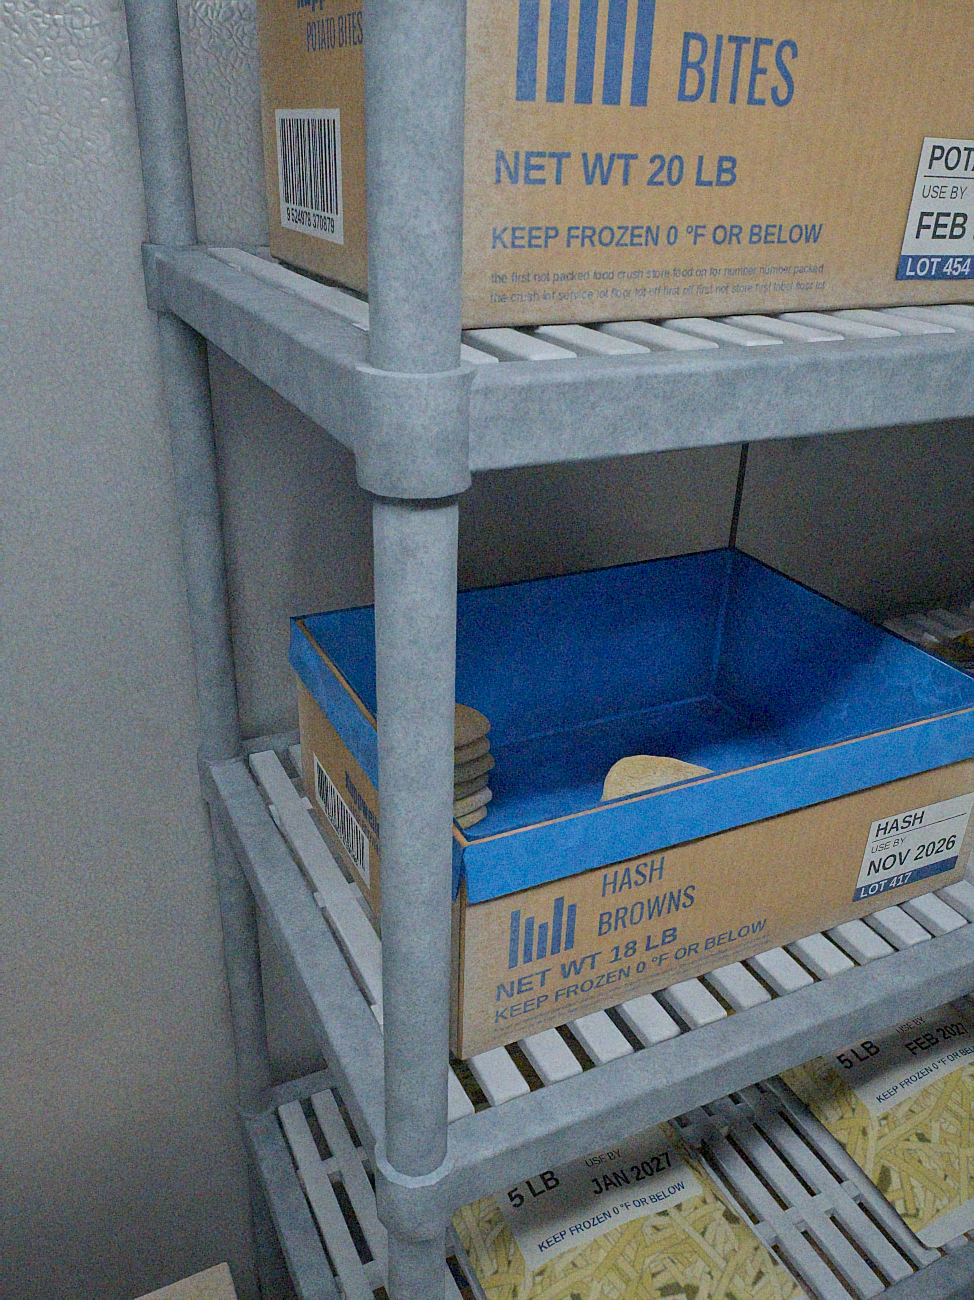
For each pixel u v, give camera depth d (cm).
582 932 59.9
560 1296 86.0
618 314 47.2
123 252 73.3
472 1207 93.9
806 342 44.9
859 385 44.2
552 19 40.6
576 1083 59.0
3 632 80.4
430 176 32.9
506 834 54.5
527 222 43.5
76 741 86.7
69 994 96.5
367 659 80.9
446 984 48.8
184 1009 103.0
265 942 104.0
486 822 79.9
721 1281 88.5
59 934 93.4
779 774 61.5
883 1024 67.3
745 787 60.6
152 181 68.2
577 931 59.7
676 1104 60.6
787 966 67.7
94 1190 107.5
